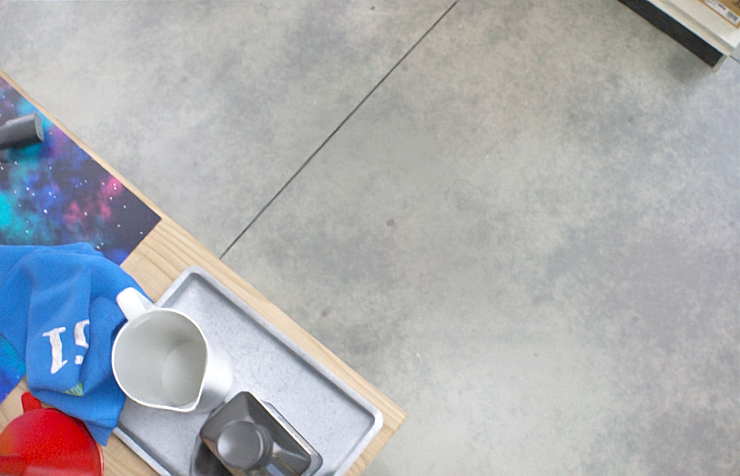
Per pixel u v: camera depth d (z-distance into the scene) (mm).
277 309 981
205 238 1907
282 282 1874
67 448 887
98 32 2077
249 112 1998
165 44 2060
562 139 1965
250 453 686
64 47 2066
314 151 1965
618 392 1789
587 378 1799
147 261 1000
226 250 1903
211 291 983
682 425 1763
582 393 1790
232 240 1905
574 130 1972
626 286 1858
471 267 1877
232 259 1892
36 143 1040
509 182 1935
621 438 1759
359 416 940
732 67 2021
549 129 1973
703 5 1888
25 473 836
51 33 2081
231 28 2069
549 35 2049
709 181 1930
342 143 1970
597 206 1915
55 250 987
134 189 1028
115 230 1011
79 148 1044
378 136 1974
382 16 2071
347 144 1969
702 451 1745
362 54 2039
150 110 2006
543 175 1939
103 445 928
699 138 1963
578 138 1966
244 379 954
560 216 1909
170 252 1003
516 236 1897
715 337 1819
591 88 2004
